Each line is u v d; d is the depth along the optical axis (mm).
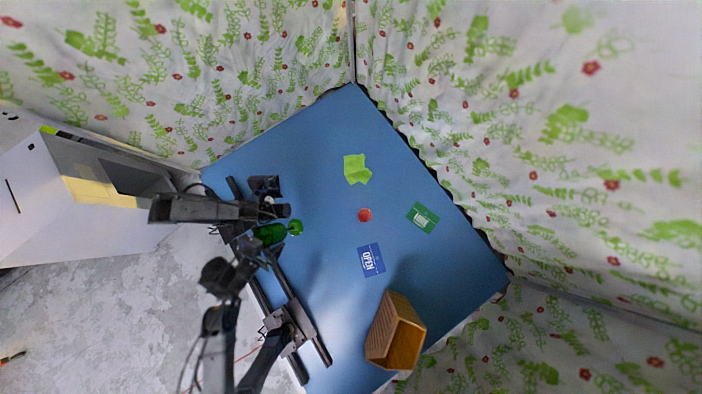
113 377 1536
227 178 985
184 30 541
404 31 627
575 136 378
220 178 1016
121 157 1578
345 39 885
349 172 1000
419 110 815
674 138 272
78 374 1544
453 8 442
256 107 929
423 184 985
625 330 469
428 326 829
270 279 889
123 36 474
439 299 855
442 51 542
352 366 798
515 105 455
